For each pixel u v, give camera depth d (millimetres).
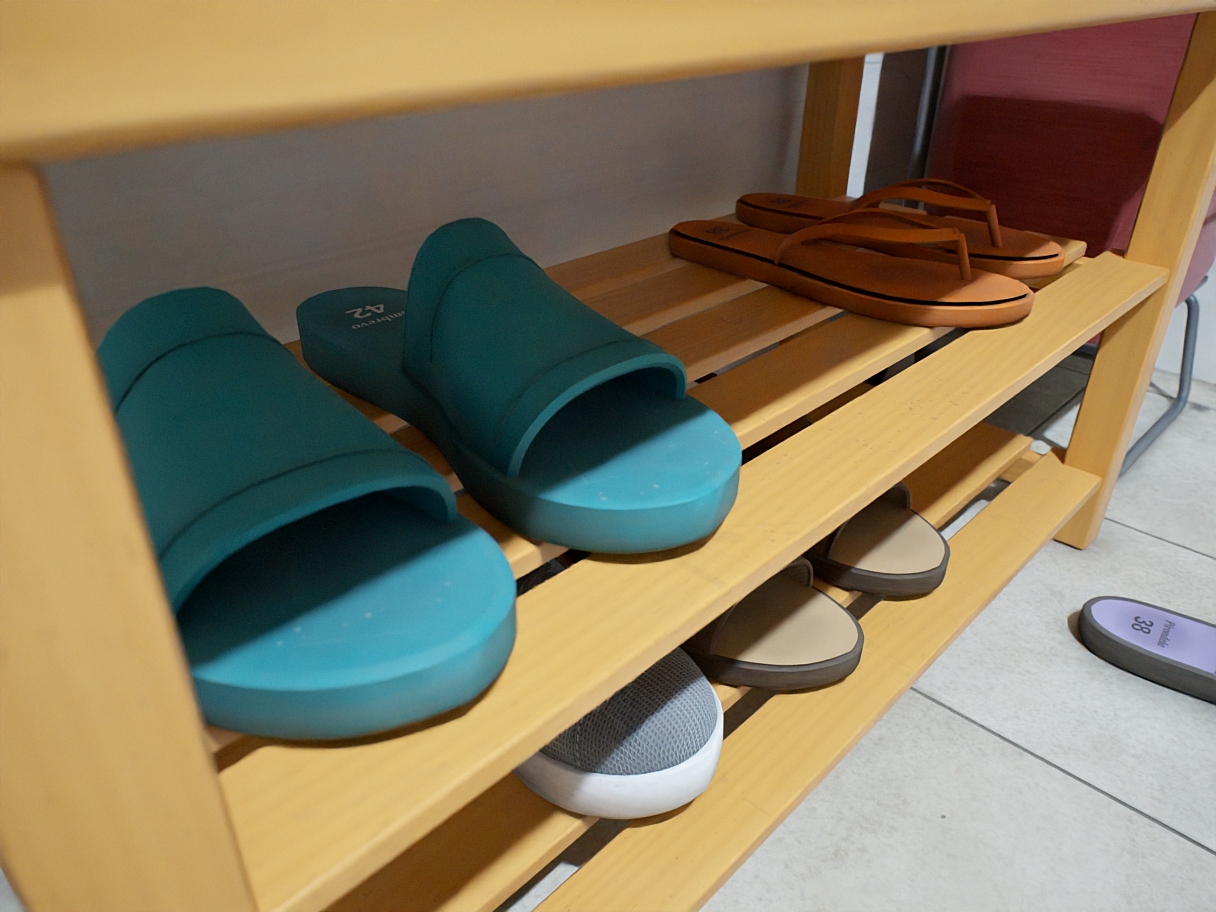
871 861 518
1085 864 518
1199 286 994
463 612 269
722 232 673
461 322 373
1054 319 570
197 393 296
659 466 350
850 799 556
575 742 433
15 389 131
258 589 286
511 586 280
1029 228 821
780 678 518
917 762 582
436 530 316
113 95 116
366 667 247
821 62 799
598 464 355
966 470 762
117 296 485
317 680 243
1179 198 646
